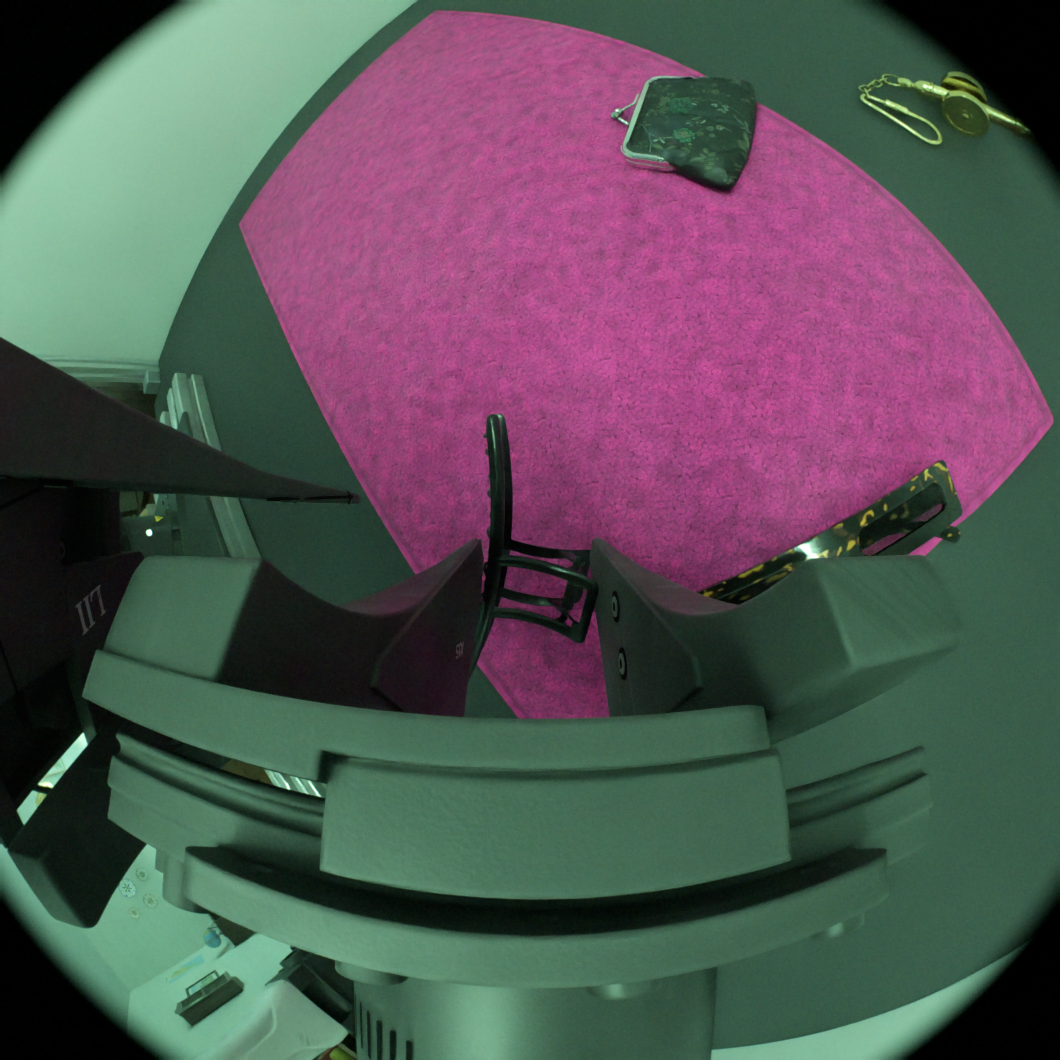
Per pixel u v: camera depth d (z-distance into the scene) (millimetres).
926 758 136
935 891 119
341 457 275
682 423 178
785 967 171
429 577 95
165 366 454
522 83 175
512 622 227
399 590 85
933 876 123
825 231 130
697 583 184
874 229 117
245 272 328
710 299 162
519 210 193
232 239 345
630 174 164
